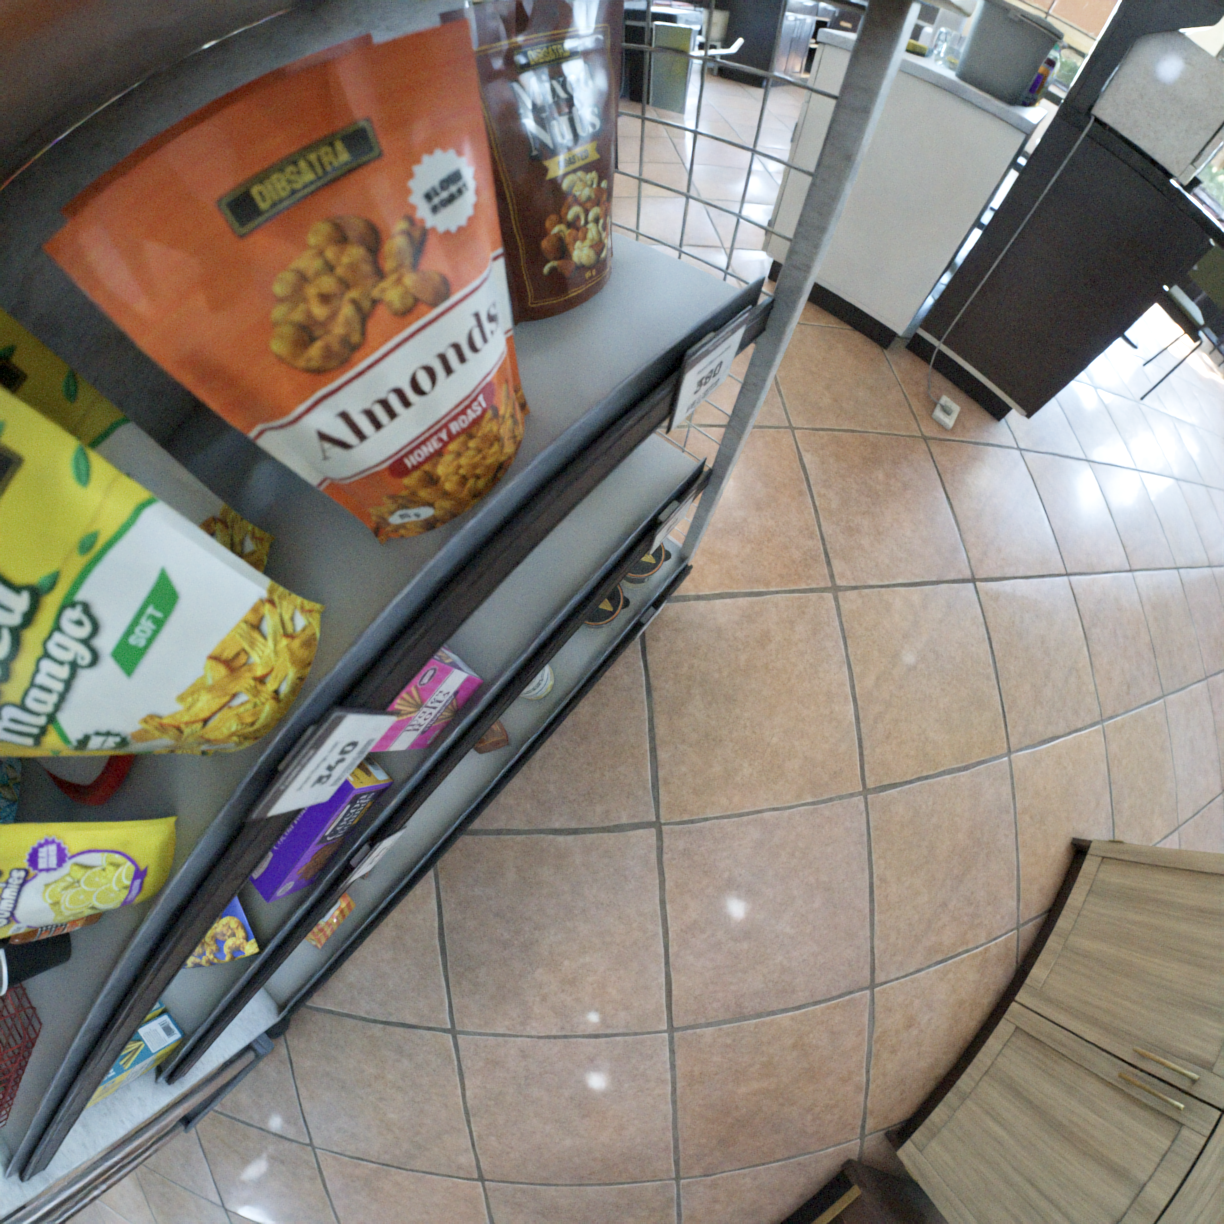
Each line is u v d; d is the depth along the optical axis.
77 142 0.076
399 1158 0.515
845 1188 0.450
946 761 0.792
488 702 0.438
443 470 0.195
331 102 0.065
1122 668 0.841
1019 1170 0.255
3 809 0.151
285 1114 0.523
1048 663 0.851
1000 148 0.483
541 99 0.148
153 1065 0.248
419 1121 0.556
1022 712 0.817
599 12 0.123
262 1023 0.468
